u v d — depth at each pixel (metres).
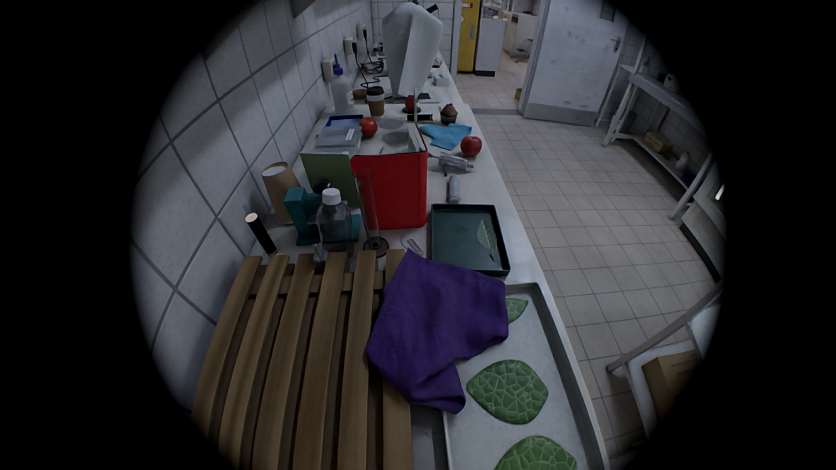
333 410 0.317
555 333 0.405
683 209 2.091
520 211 1.984
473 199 0.649
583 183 2.267
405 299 0.403
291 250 0.527
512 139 2.768
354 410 0.304
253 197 0.541
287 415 0.309
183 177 0.345
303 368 0.350
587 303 1.463
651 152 2.446
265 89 0.575
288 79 0.695
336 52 1.183
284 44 0.652
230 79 0.440
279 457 0.265
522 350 0.400
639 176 2.405
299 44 0.752
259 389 0.327
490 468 0.296
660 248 1.763
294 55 0.723
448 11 2.358
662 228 1.909
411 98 0.960
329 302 0.402
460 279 0.461
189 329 0.345
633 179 2.360
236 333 0.378
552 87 2.848
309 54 0.842
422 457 0.306
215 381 0.312
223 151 0.439
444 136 0.852
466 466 0.298
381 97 0.883
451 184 0.654
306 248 0.532
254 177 0.546
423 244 0.546
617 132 2.744
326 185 0.471
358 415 0.300
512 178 2.275
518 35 5.192
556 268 1.629
